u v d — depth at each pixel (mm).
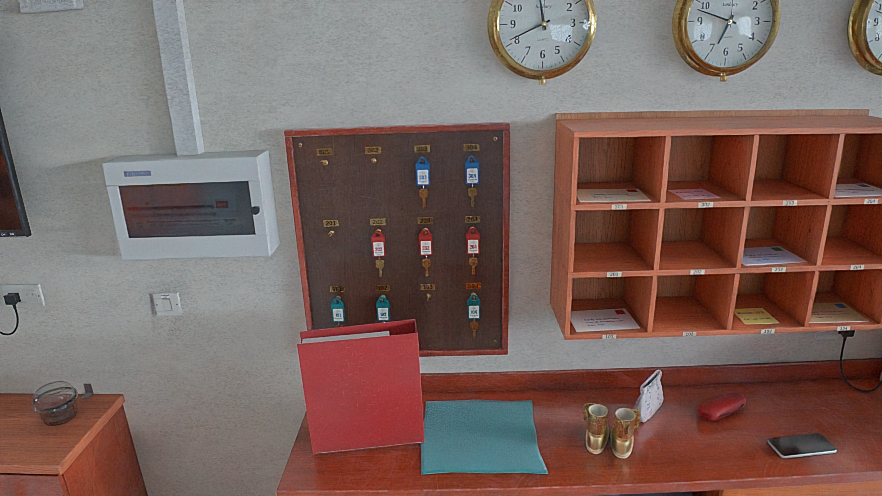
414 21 1399
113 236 1590
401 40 1414
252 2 1387
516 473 1385
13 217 1487
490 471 1388
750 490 1352
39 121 1485
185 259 1610
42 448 1504
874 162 1417
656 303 1579
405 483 1365
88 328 1687
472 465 1410
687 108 1459
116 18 1400
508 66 1425
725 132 1259
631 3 1379
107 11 1394
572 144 1283
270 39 1416
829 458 1375
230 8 1392
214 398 1761
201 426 1796
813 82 1432
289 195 1546
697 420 1548
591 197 1367
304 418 1620
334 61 1432
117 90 1458
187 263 1614
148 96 1463
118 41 1418
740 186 1333
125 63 1436
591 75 1436
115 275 1629
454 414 1612
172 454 1834
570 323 1486
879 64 1372
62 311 1670
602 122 1392
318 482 1375
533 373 1700
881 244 1402
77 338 1699
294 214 1533
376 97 1460
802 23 1386
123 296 1651
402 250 1573
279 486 1364
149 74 1445
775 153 1484
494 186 1512
